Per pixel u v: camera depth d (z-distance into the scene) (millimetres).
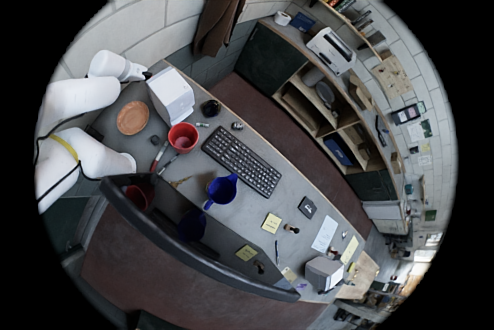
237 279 211
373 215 2184
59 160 129
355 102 1186
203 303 1215
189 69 969
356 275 875
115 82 236
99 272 823
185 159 598
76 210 670
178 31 528
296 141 1950
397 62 734
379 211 1967
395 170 1354
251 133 714
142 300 954
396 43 576
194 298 1201
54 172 110
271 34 1070
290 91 1835
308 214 737
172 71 418
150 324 714
